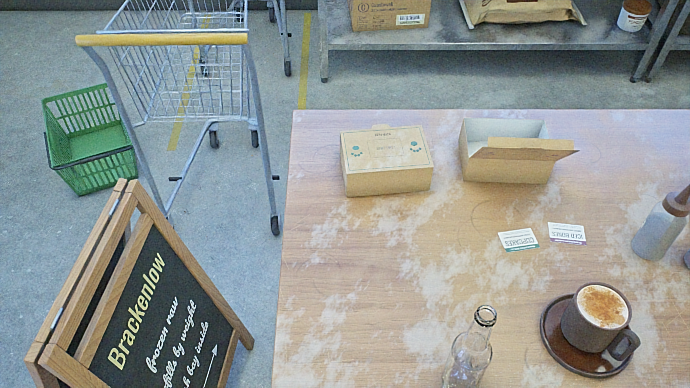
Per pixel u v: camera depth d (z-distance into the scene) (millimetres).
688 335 941
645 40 2645
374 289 998
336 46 2634
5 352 1876
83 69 2869
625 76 2838
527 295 991
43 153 2479
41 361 1042
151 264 1379
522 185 1158
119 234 1259
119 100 1668
